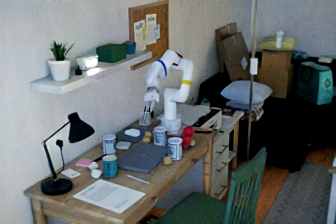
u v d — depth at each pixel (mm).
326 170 4112
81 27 2553
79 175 2447
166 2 3386
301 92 4705
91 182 2372
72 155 2648
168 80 3657
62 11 2390
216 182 3430
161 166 2543
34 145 2344
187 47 3901
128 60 2680
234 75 4268
